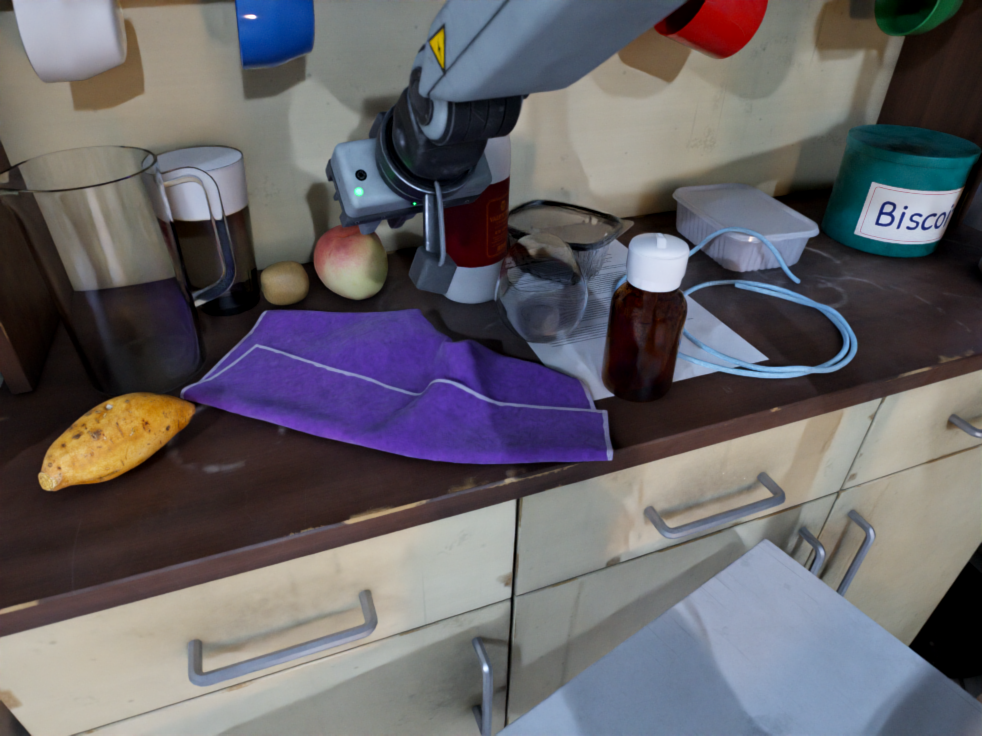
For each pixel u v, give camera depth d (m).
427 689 0.622
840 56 0.881
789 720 0.450
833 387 0.581
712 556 0.676
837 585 0.843
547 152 0.806
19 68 0.575
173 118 0.641
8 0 0.547
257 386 0.565
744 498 0.634
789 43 0.841
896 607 0.977
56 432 0.520
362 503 0.461
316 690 0.558
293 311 0.658
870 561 0.839
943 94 0.866
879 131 0.826
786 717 0.452
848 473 0.685
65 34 0.458
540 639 0.645
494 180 0.620
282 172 0.707
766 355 0.623
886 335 0.655
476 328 0.659
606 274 0.760
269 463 0.494
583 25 0.248
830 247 0.832
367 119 0.708
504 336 0.646
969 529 0.906
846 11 0.845
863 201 0.797
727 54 0.680
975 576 1.399
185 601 0.445
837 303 0.709
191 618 0.456
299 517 0.450
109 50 0.484
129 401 0.475
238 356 0.608
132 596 0.415
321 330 0.642
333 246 0.661
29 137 0.607
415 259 0.437
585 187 0.854
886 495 0.746
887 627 1.015
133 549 0.425
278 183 0.712
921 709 0.456
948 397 0.669
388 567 0.501
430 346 0.603
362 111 0.702
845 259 0.803
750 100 0.869
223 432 0.523
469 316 0.678
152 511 0.452
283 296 0.672
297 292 0.676
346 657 0.547
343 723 0.603
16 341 0.546
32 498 0.461
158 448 0.489
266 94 0.659
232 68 0.636
